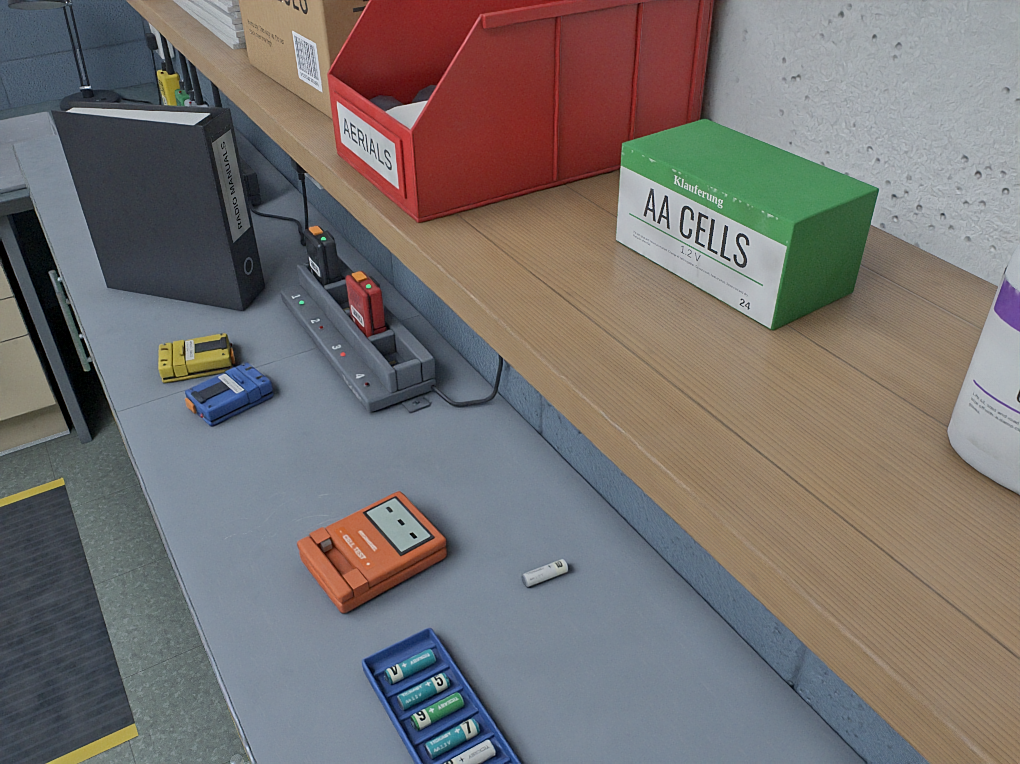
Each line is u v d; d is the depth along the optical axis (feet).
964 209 1.699
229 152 4.122
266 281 4.712
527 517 3.290
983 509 1.198
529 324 1.580
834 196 1.504
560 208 1.958
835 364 1.474
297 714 2.636
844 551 1.140
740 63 2.077
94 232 4.462
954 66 1.620
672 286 1.682
